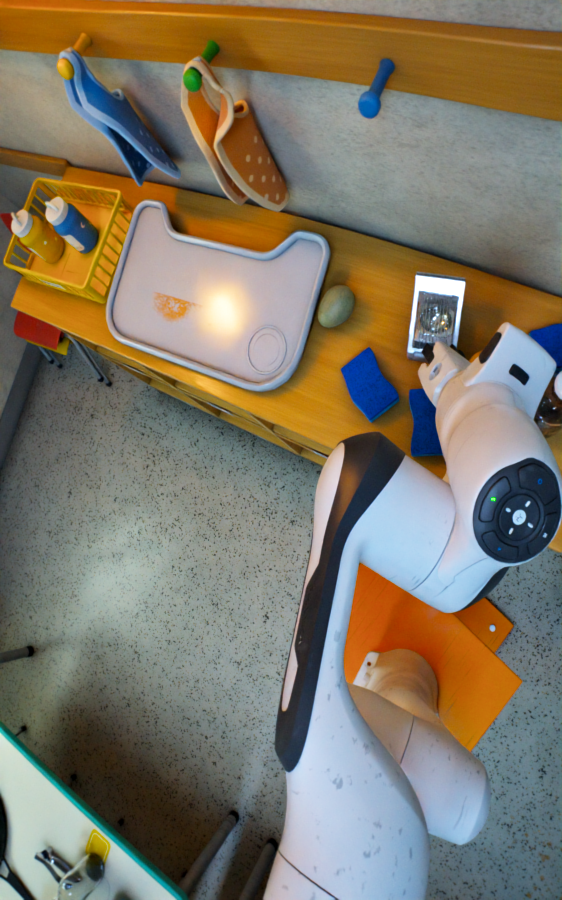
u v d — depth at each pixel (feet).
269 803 5.122
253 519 5.705
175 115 2.756
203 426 6.094
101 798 5.749
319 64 1.883
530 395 1.425
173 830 5.402
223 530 5.799
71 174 3.947
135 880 3.803
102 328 3.548
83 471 6.570
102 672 6.013
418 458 2.707
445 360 1.700
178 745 5.552
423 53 1.624
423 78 1.721
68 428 6.770
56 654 6.273
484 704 2.851
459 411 1.398
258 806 5.152
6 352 6.570
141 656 5.878
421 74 1.709
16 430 7.096
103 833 3.959
